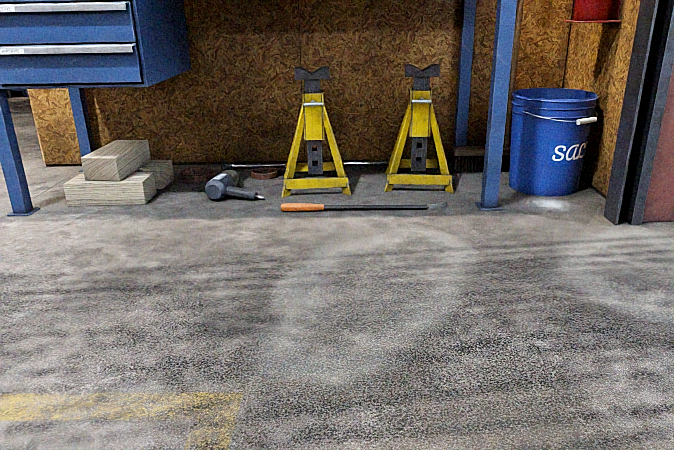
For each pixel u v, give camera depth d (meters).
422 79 2.101
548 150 2.023
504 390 1.049
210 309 1.351
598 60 2.104
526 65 2.422
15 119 3.789
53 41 1.771
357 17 2.358
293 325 1.276
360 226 1.841
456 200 2.067
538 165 2.059
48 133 2.564
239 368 1.128
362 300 1.379
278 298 1.396
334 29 2.378
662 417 0.974
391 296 1.395
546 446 0.915
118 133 2.560
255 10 2.354
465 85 2.380
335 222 1.879
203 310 1.347
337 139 2.556
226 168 2.505
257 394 1.051
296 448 0.921
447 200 2.069
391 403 1.021
